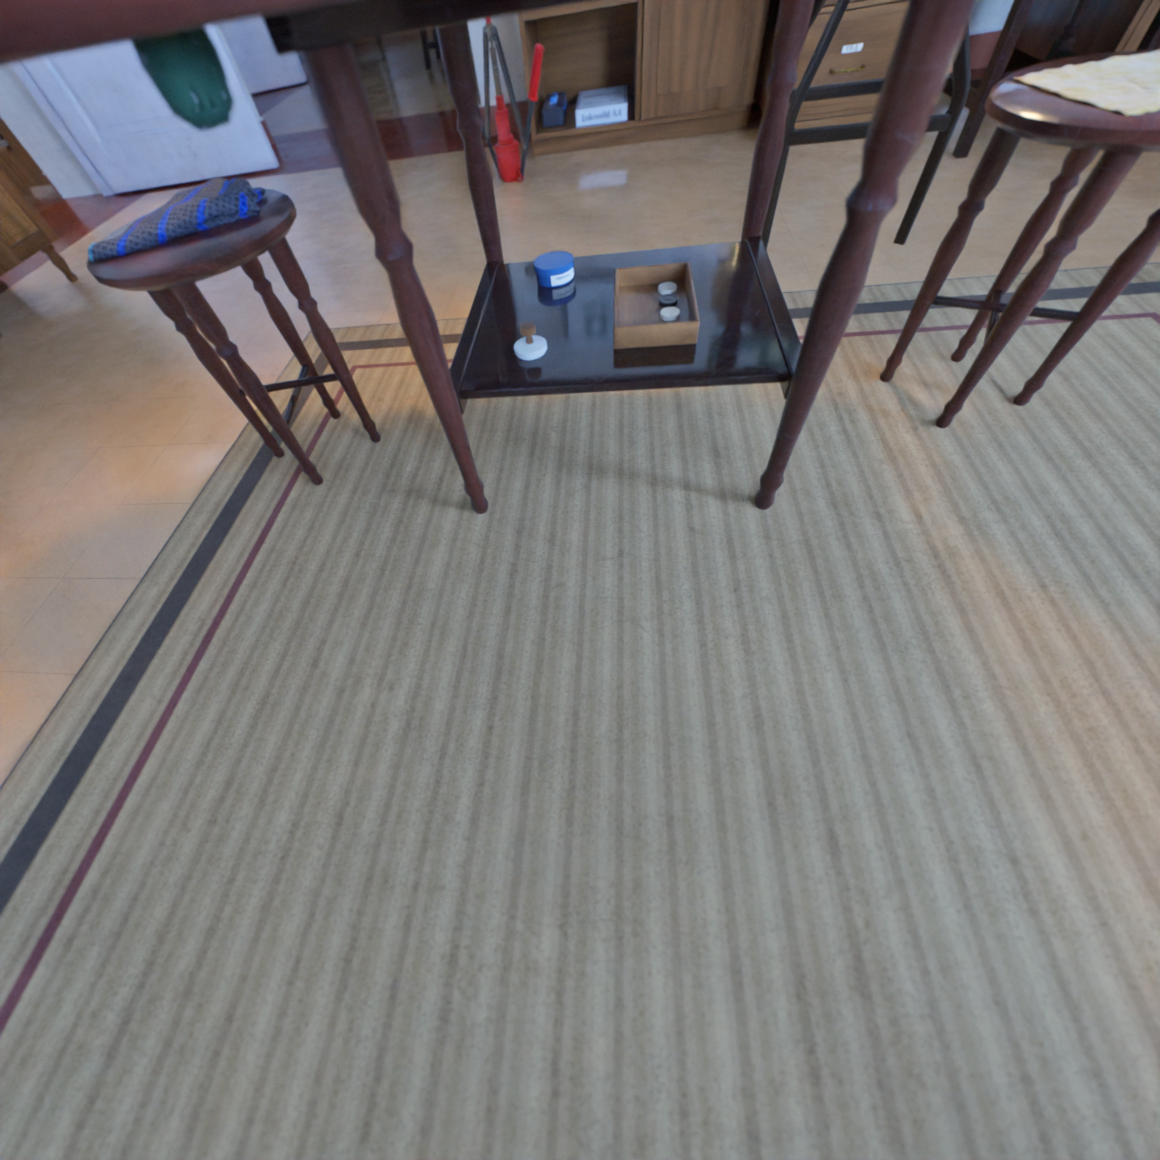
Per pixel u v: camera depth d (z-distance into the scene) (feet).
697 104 6.318
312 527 3.171
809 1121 1.452
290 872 2.014
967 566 2.430
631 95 7.292
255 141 8.012
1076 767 1.883
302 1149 1.550
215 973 1.846
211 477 3.608
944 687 2.113
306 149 8.899
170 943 1.921
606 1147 1.472
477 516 3.044
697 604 2.496
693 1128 1.472
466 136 2.783
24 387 4.860
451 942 1.811
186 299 2.350
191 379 4.533
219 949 1.889
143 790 2.294
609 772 2.083
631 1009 1.643
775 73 2.484
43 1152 1.620
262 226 2.316
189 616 2.869
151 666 2.697
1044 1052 1.472
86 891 2.070
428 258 5.440
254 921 1.929
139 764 2.372
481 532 2.963
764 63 6.212
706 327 2.542
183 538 3.265
